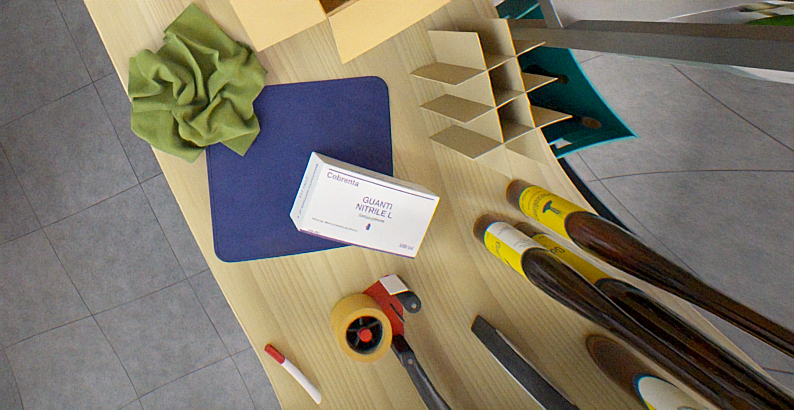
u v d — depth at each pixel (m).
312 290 0.793
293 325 0.791
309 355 0.789
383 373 0.789
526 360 0.742
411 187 0.753
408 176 0.802
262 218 0.795
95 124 1.641
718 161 1.661
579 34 0.659
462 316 0.794
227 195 0.795
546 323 0.797
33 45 1.647
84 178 1.634
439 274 0.796
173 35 0.781
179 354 1.614
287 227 0.795
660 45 0.589
